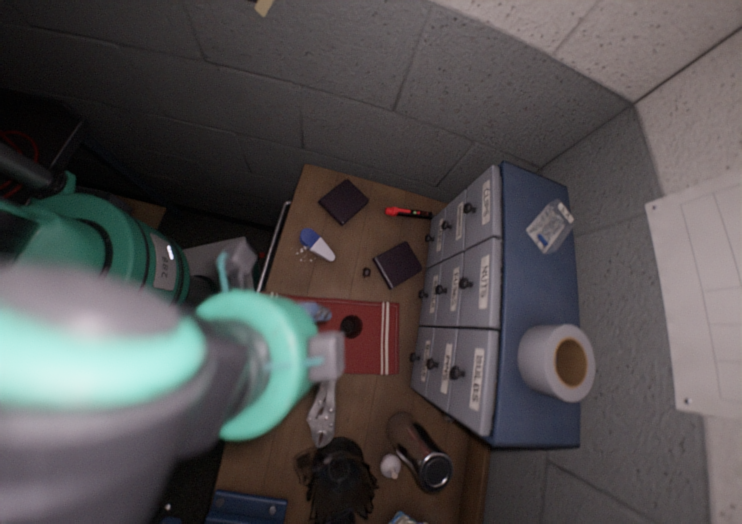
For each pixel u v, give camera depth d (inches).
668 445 9.42
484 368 13.21
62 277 2.33
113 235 17.92
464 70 15.66
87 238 15.84
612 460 11.44
